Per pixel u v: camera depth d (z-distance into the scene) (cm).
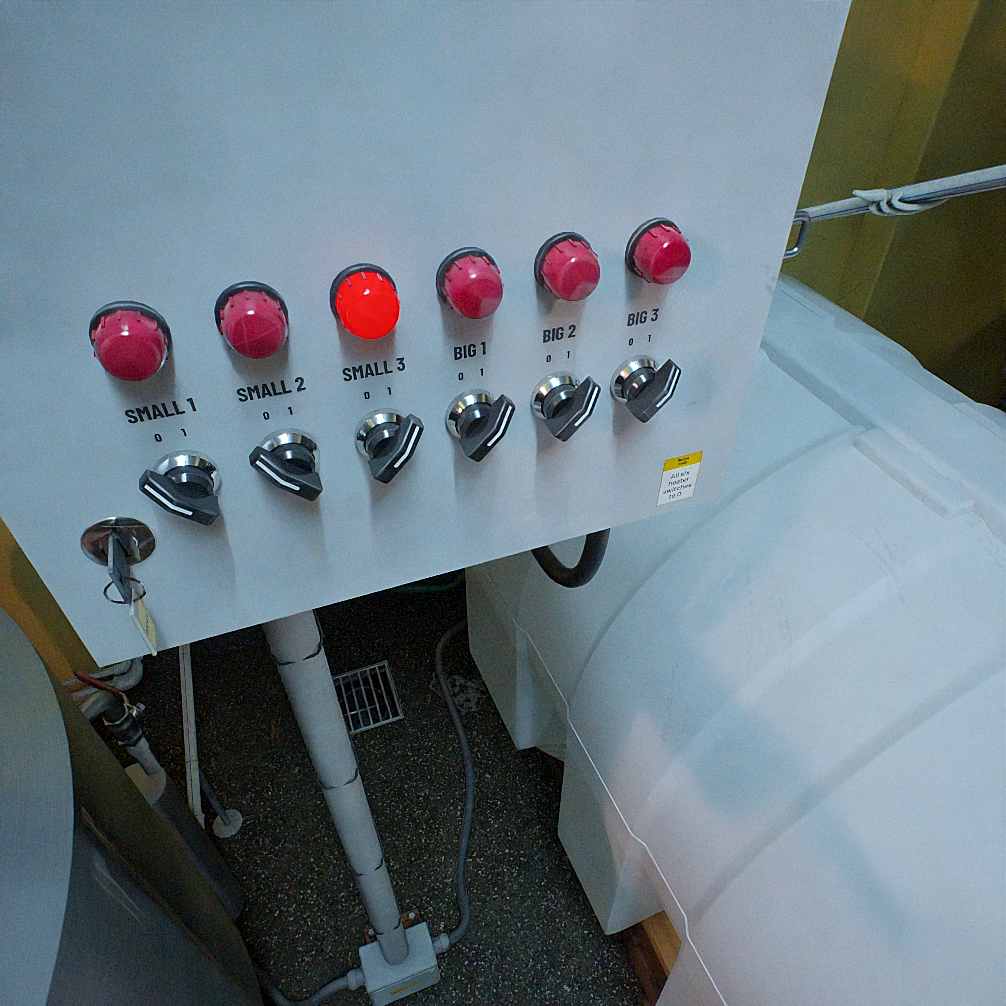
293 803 183.3
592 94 30.1
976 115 181.9
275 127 26.8
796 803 80.1
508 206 32.0
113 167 25.9
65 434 31.5
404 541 43.0
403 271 32.2
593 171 32.3
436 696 205.6
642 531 104.4
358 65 26.5
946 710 73.7
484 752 193.4
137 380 29.1
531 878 170.6
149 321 28.9
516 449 41.4
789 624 85.8
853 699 79.6
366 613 226.9
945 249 208.4
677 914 99.2
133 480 34.1
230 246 29.0
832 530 88.7
